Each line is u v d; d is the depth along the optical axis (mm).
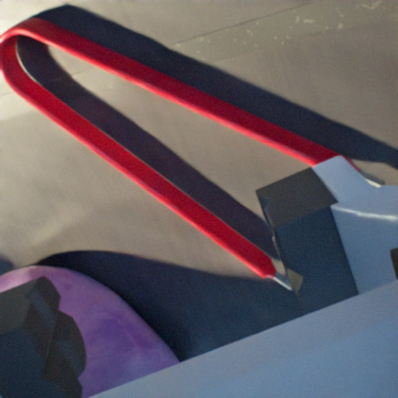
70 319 100
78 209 223
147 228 214
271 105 164
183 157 187
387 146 158
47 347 86
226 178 186
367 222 72
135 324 233
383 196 73
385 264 74
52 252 246
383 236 71
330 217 78
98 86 183
